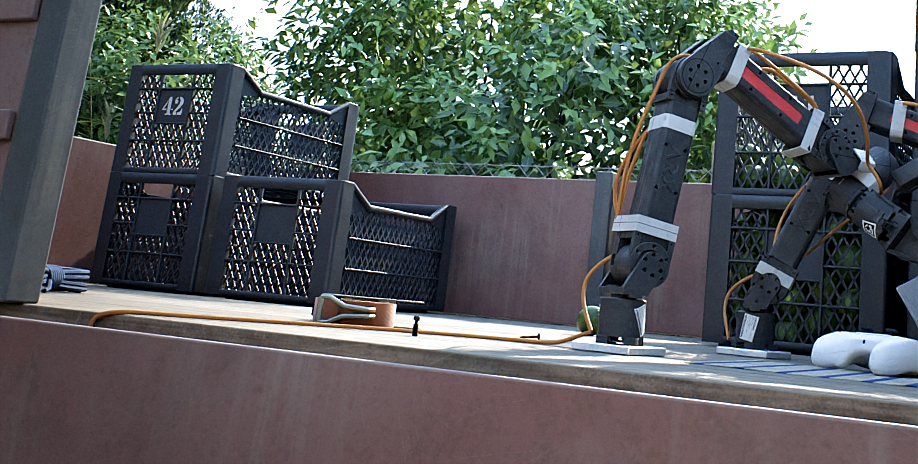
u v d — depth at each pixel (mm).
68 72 1363
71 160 2946
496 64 7738
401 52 8620
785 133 1523
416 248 2790
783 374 1175
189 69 2778
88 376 1122
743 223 2200
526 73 6643
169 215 2686
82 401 1115
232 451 1023
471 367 1039
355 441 974
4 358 1178
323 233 2485
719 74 1452
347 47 7204
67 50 1362
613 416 886
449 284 3016
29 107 1344
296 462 991
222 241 2586
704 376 1001
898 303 2086
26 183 1312
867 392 971
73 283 1898
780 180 2090
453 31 6454
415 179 3149
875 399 886
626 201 2863
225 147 2703
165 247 2954
